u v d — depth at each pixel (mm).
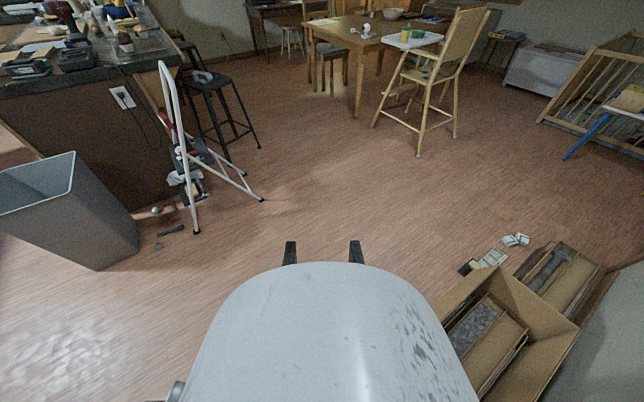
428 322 59
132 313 1210
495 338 1002
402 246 1456
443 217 1608
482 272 1045
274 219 1619
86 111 1218
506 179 1860
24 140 1153
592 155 2053
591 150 2103
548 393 872
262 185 1857
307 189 1818
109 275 1355
